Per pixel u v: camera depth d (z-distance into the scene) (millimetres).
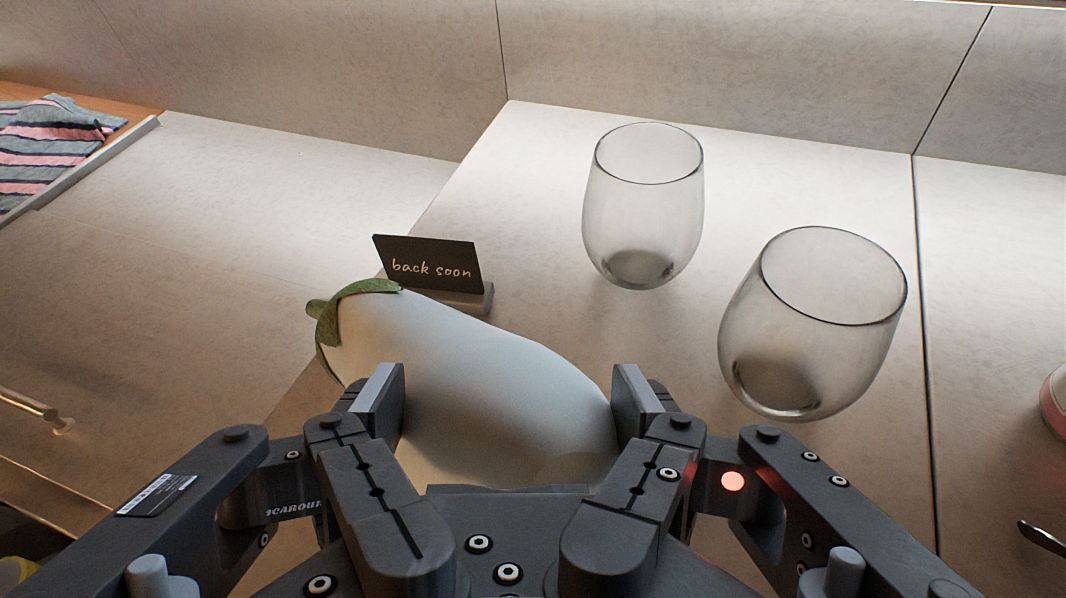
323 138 765
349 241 615
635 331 386
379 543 74
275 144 765
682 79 515
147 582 78
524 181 507
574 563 71
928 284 394
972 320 371
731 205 464
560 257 439
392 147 727
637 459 102
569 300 409
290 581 79
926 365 354
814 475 107
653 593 78
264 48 680
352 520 83
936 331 367
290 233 631
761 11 449
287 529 314
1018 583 269
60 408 489
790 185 475
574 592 72
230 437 114
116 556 81
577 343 383
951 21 408
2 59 915
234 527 116
